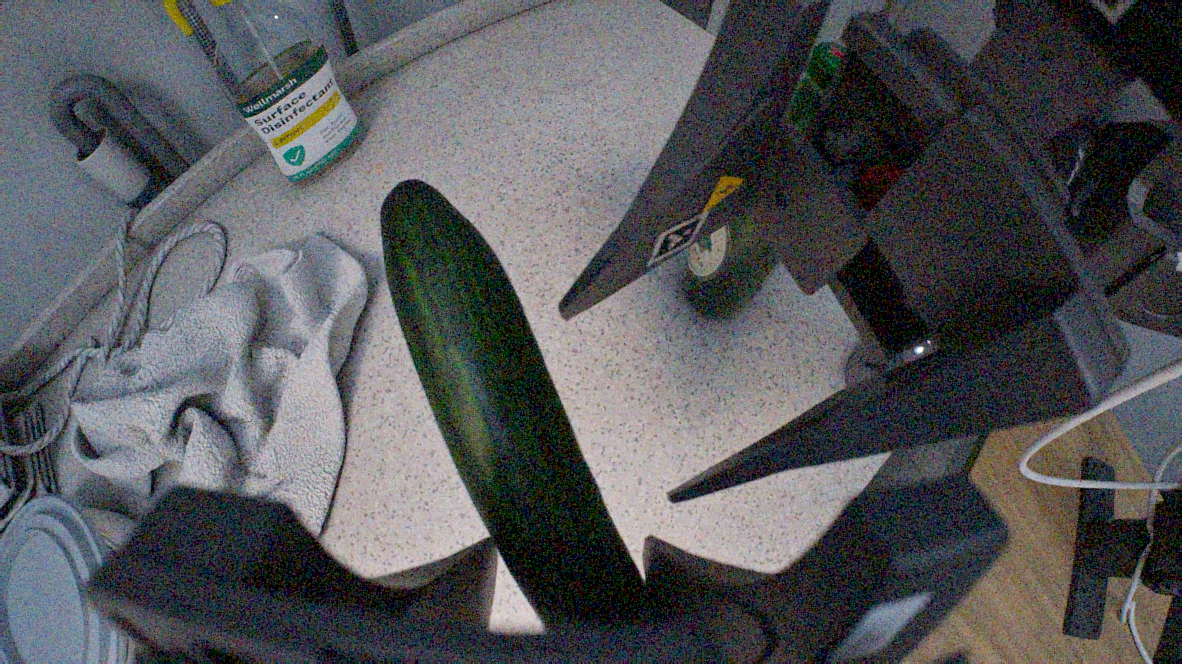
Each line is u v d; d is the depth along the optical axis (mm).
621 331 343
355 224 360
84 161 253
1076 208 108
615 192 379
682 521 305
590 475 137
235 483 271
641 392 330
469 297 127
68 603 177
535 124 399
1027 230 60
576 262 358
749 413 330
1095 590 267
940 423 82
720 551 299
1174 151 64
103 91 232
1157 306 88
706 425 325
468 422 122
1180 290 78
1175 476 714
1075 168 96
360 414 314
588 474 136
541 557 121
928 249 90
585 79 422
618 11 468
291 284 284
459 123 397
